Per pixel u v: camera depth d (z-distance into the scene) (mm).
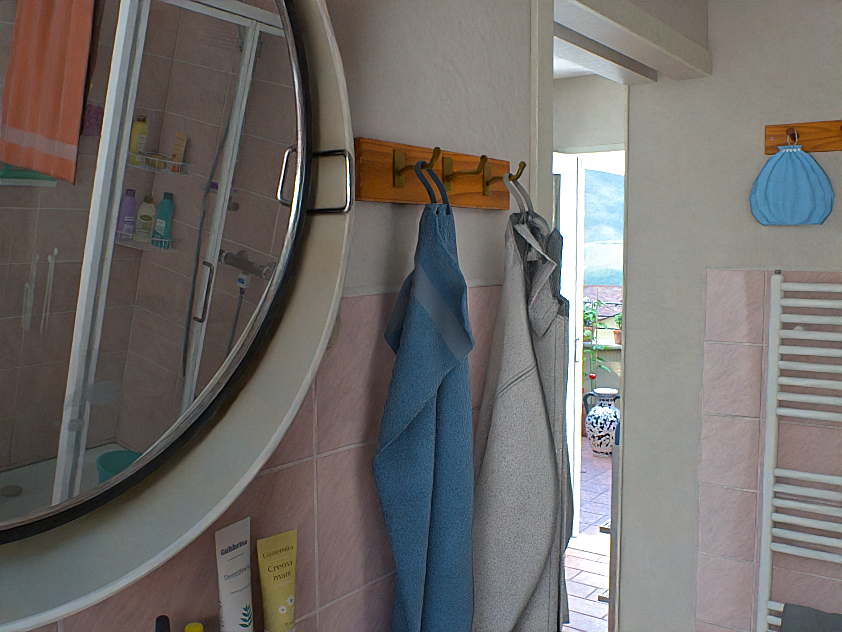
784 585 2196
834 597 2123
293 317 815
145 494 727
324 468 1048
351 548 1099
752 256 2193
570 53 1964
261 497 962
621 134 4053
